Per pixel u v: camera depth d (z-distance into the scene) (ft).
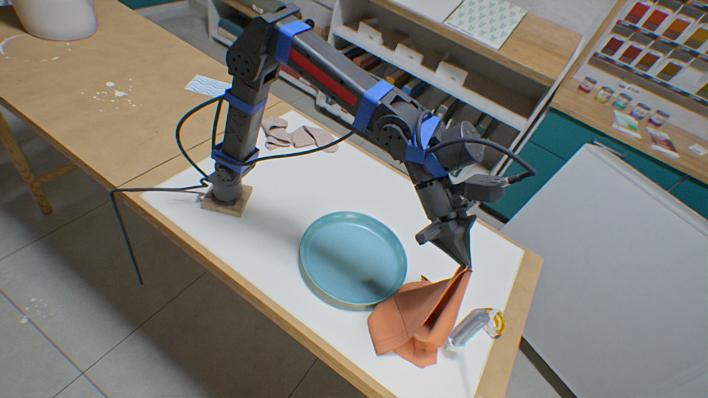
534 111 5.939
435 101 8.078
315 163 3.347
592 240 4.627
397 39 7.464
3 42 3.483
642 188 4.257
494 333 2.514
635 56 5.713
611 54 5.885
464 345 2.303
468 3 6.109
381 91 1.749
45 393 3.858
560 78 5.447
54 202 5.385
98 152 2.851
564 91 5.907
